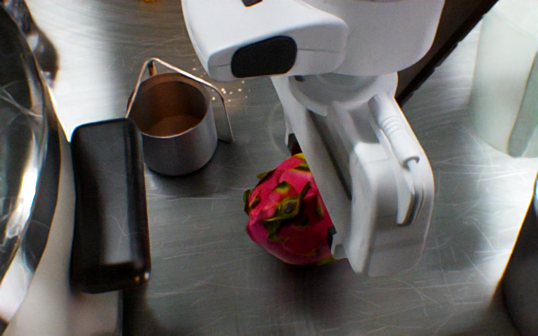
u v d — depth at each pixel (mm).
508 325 539
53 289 374
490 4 513
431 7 378
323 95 435
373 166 393
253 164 624
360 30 372
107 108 663
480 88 656
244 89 667
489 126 634
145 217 407
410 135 409
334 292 559
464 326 540
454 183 604
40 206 346
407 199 382
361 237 412
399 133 385
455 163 614
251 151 631
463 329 539
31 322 357
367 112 417
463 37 540
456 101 649
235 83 671
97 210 402
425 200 399
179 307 558
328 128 442
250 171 620
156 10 725
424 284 559
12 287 329
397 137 385
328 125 433
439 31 556
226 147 634
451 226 583
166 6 727
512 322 540
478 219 586
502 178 606
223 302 559
